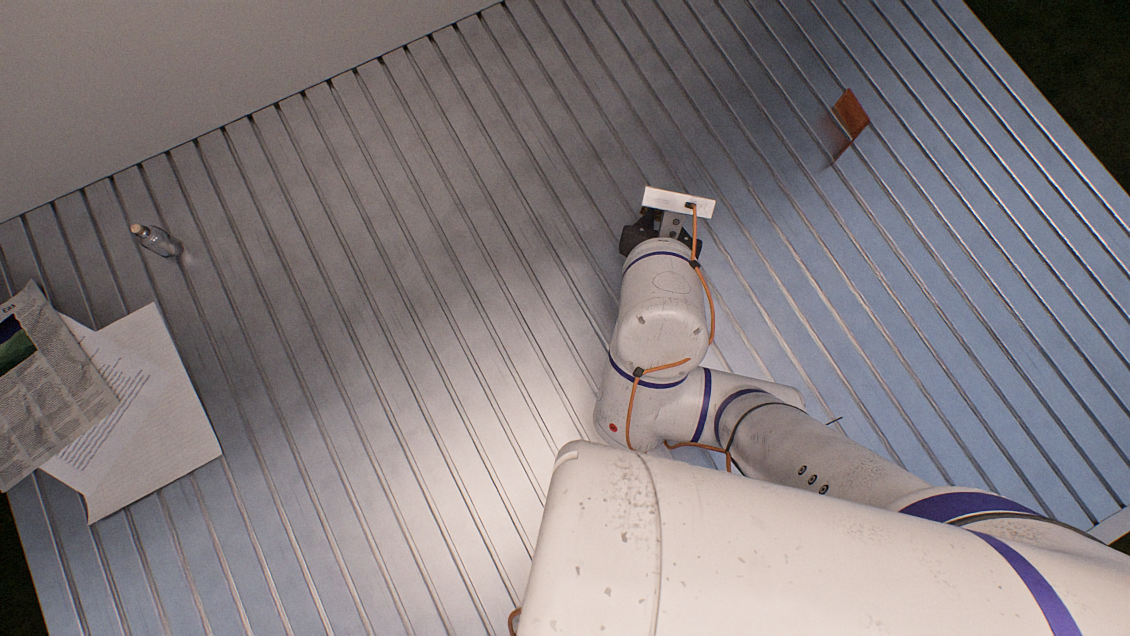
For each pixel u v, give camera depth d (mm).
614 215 1088
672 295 657
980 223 1088
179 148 1122
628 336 658
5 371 1019
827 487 396
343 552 948
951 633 163
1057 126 1131
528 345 1029
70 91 929
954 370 1018
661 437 758
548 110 1141
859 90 1151
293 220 1087
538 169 1124
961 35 1188
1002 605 171
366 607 929
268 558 946
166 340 1032
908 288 1054
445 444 989
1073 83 1997
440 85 1155
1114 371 1018
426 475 977
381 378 1016
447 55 1171
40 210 1092
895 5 1197
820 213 1089
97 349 1027
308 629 921
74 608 930
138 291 1054
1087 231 1079
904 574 174
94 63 908
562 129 1132
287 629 927
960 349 1027
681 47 1175
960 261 1066
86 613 928
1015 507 284
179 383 1014
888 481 364
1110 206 1091
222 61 1011
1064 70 2009
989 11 2066
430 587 946
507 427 1007
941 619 165
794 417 547
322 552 948
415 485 973
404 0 1083
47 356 1024
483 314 1055
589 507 177
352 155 1119
